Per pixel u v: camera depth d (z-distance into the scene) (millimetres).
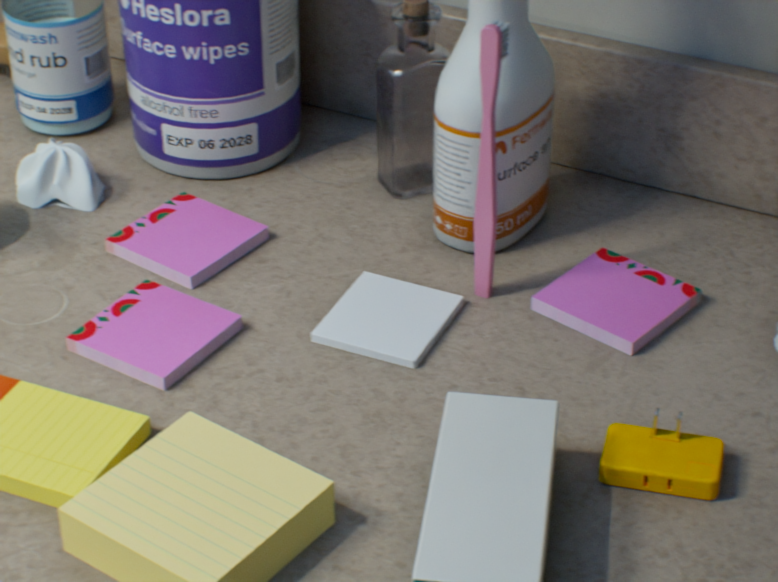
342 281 1129
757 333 1079
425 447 990
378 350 1057
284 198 1215
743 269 1138
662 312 1082
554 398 1027
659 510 945
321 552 919
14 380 1023
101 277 1135
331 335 1070
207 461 936
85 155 1213
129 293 1103
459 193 1129
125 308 1089
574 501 951
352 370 1050
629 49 1180
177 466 933
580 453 985
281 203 1210
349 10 1263
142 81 1209
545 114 1136
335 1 1264
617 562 911
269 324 1090
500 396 956
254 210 1202
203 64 1180
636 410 1017
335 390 1034
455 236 1149
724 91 1157
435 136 1127
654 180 1218
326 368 1052
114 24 1374
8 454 967
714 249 1158
